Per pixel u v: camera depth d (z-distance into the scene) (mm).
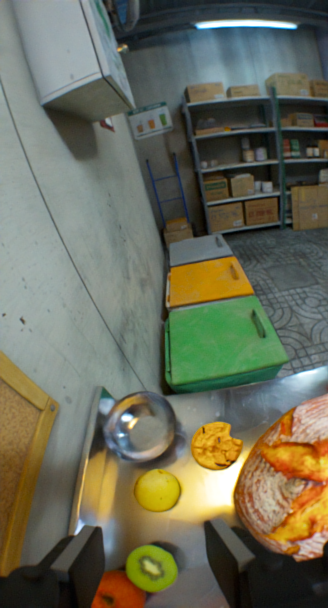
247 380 598
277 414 265
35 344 218
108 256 492
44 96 234
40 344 226
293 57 1387
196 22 1027
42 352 227
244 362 587
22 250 218
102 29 199
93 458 241
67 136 338
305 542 90
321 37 1042
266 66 1542
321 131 1889
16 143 201
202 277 993
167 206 2822
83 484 201
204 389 622
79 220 371
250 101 1708
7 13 101
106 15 246
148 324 749
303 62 1402
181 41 1428
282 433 183
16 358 185
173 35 1375
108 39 238
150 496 185
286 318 1392
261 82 1694
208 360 626
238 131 1834
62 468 196
